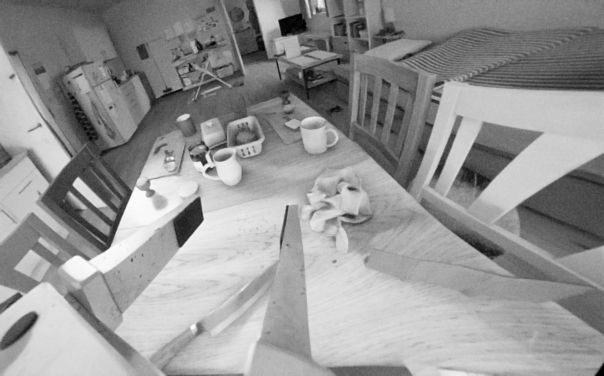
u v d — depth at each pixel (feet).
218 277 1.128
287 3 15.132
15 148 5.056
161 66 16.872
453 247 0.743
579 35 2.937
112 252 0.261
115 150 10.059
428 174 1.438
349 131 2.976
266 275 1.033
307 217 1.276
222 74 16.334
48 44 8.525
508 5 3.656
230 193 1.797
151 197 2.098
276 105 3.102
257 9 15.243
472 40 3.611
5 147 5.084
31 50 7.359
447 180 1.289
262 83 11.702
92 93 8.976
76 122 9.326
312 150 1.839
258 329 0.776
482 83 2.633
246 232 1.381
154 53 16.370
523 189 0.928
